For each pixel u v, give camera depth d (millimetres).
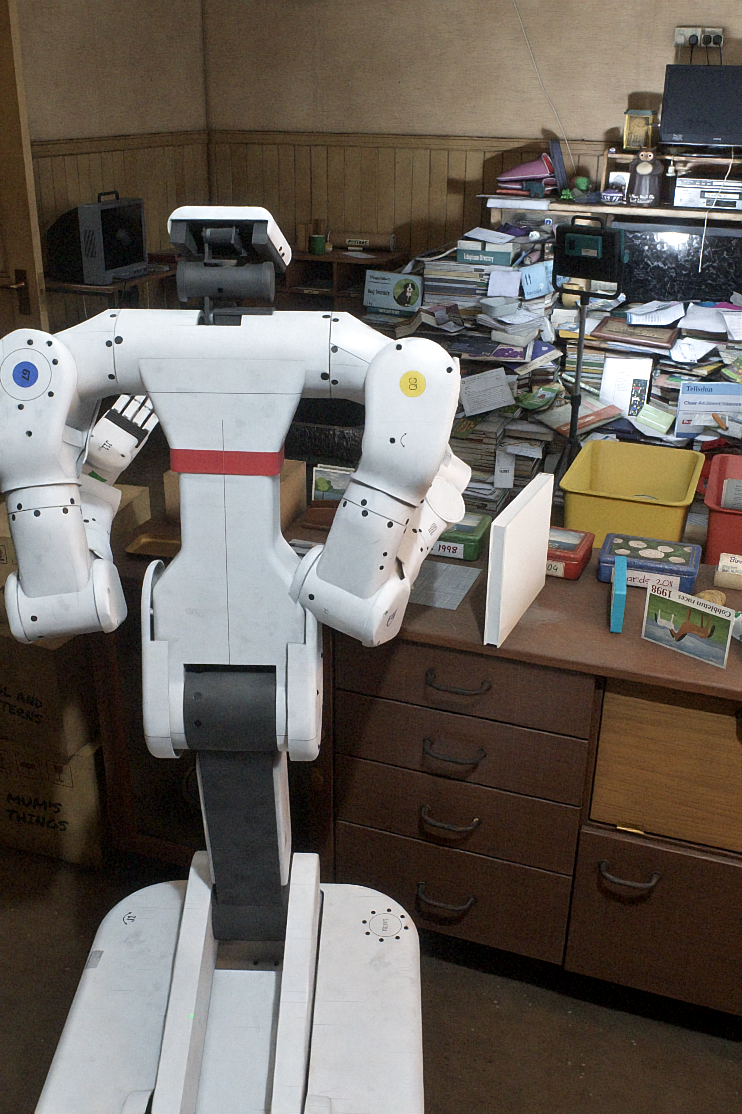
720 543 2361
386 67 5463
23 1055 1883
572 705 1701
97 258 4494
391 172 5651
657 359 4785
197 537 1280
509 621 1718
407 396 1198
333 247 5818
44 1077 1842
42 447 1202
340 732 1887
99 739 2283
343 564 1265
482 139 5415
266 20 5584
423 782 1865
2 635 2162
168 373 1222
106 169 5097
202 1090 1481
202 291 1226
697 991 1830
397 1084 1405
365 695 1840
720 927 1763
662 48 4984
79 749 2246
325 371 1222
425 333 4983
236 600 1303
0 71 3156
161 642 1310
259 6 5569
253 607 1305
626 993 2036
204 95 5851
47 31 4552
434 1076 1858
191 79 5700
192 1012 1440
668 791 1724
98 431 1601
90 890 2282
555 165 5094
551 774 1765
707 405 4378
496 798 1823
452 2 5231
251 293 1227
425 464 1204
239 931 1589
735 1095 1823
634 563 1875
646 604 1697
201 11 5682
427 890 1957
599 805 1781
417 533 1456
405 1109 1370
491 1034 1944
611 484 2776
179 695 1333
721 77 4703
